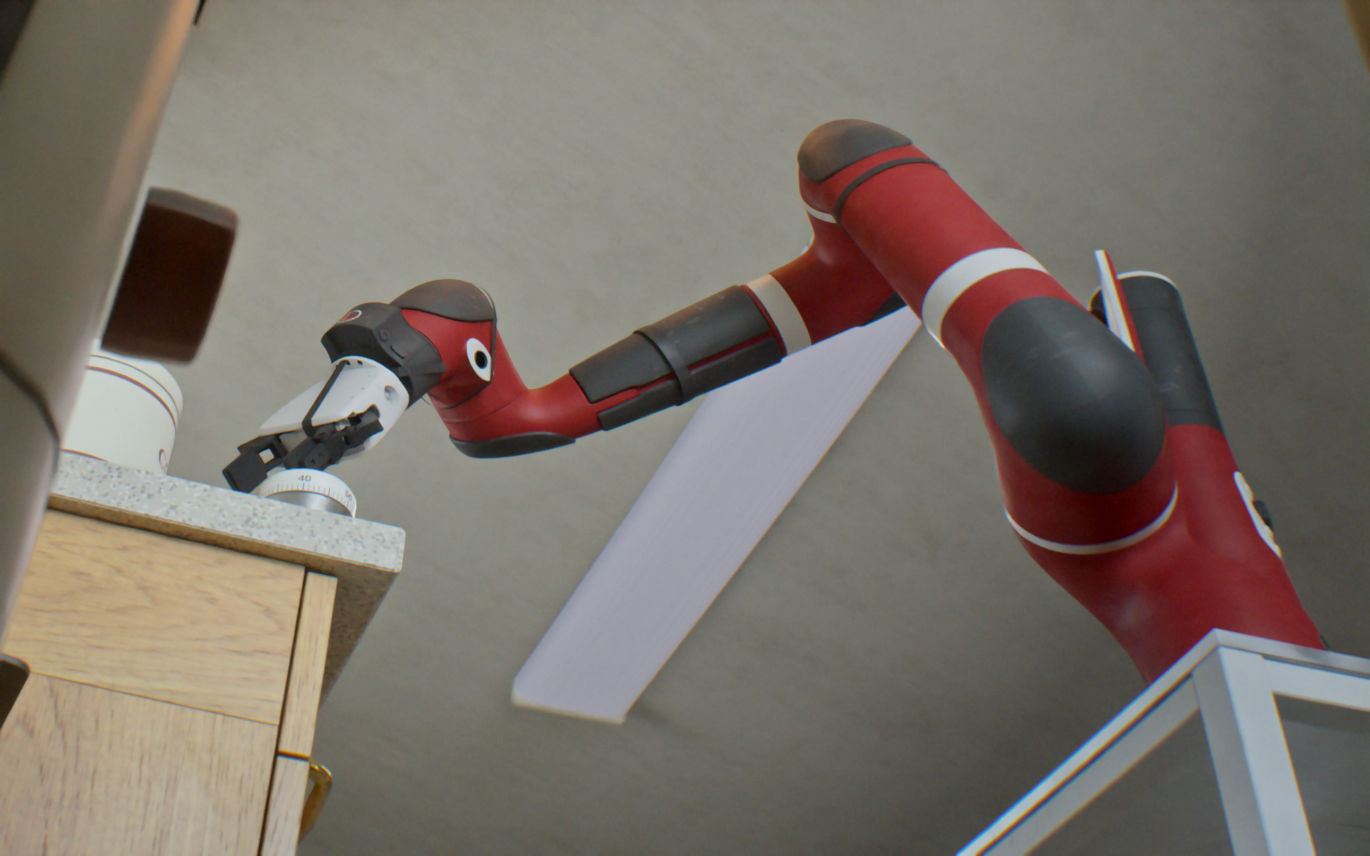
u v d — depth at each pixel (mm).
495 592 3317
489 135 2689
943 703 3415
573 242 2796
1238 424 2904
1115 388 1457
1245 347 2802
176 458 3175
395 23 2586
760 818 3705
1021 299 1540
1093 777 1271
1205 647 1204
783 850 3776
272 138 2730
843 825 3700
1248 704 1154
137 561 1157
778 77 2579
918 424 2964
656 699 3476
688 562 3125
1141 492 1497
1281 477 2970
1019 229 2701
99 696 1072
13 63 278
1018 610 3229
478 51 2601
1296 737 1250
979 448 2985
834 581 3219
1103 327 1516
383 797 3770
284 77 2661
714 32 2544
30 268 251
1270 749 1126
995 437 1523
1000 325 1531
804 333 1898
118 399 1270
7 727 1041
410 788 3740
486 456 1904
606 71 2601
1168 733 1209
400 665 3478
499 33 2580
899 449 3002
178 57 323
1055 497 1502
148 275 305
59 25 289
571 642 3294
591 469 3095
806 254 1927
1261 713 1150
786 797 3650
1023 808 1337
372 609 1208
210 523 1178
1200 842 1341
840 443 3005
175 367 3039
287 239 2846
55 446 245
